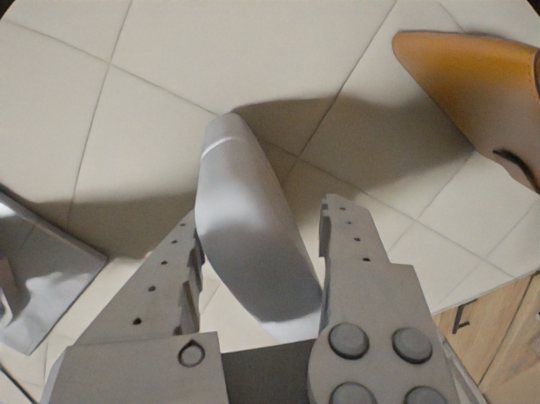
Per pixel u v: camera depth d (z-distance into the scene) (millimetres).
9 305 177
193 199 184
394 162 193
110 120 149
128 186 172
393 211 216
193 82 147
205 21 132
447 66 116
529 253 283
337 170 189
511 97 94
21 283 185
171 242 85
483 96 112
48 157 153
